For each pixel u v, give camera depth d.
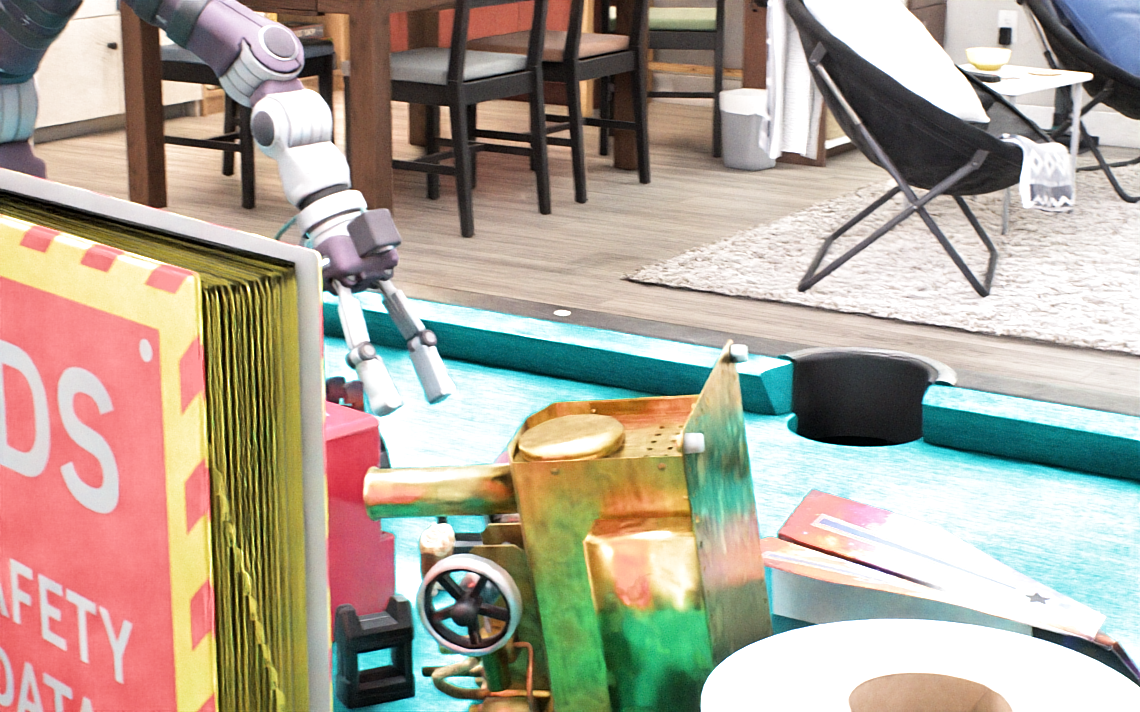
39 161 1.501
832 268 5.070
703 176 6.764
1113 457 1.458
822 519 1.224
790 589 1.210
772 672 0.582
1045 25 6.235
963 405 1.503
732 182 6.663
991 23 7.561
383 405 1.293
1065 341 4.708
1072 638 1.114
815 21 4.990
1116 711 0.559
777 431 1.572
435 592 1.248
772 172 6.842
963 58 7.649
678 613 0.964
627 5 6.706
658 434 1.019
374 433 1.169
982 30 7.586
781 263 5.487
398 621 1.094
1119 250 5.604
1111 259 5.526
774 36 5.301
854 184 6.641
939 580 1.165
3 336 0.813
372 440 1.169
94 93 7.432
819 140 6.926
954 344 4.723
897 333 4.816
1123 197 6.267
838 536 1.208
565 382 1.699
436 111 6.280
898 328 4.861
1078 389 1.544
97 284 0.751
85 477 0.784
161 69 6.086
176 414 0.727
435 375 1.332
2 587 0.853
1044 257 5.567
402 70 5.806
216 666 0.758
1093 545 1.337
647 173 6.617
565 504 0.990
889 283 5.231
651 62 8.233
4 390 0.820
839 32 5.107
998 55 6.020
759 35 6.958
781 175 6.790
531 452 1.005
